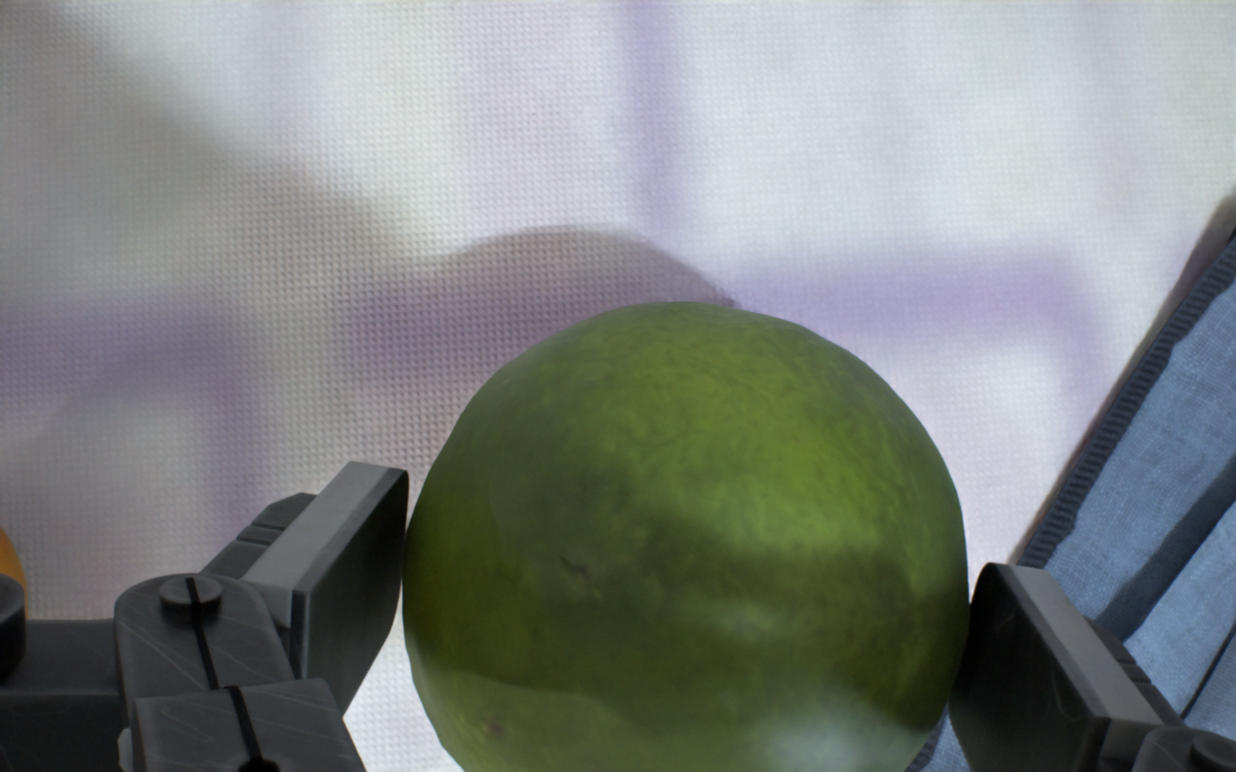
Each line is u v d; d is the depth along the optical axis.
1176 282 0.187
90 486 0.169
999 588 0.121
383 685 0.170
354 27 0.179
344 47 0.179
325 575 0.098
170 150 0.175
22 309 0.171
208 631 0.083
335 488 0.117
